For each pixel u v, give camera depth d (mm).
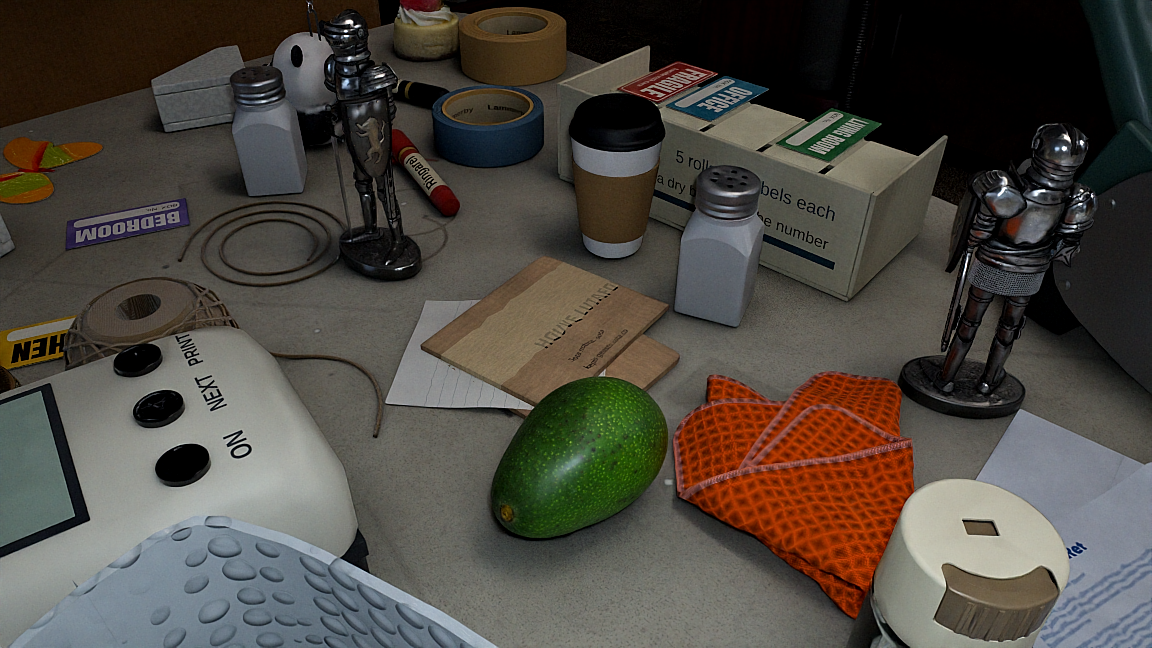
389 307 572
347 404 496
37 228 650
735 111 686
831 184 547
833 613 387
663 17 3382
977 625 273
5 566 270
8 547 275
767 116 678
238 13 973
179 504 295
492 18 923
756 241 534
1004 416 492
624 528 426
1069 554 412
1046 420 490
